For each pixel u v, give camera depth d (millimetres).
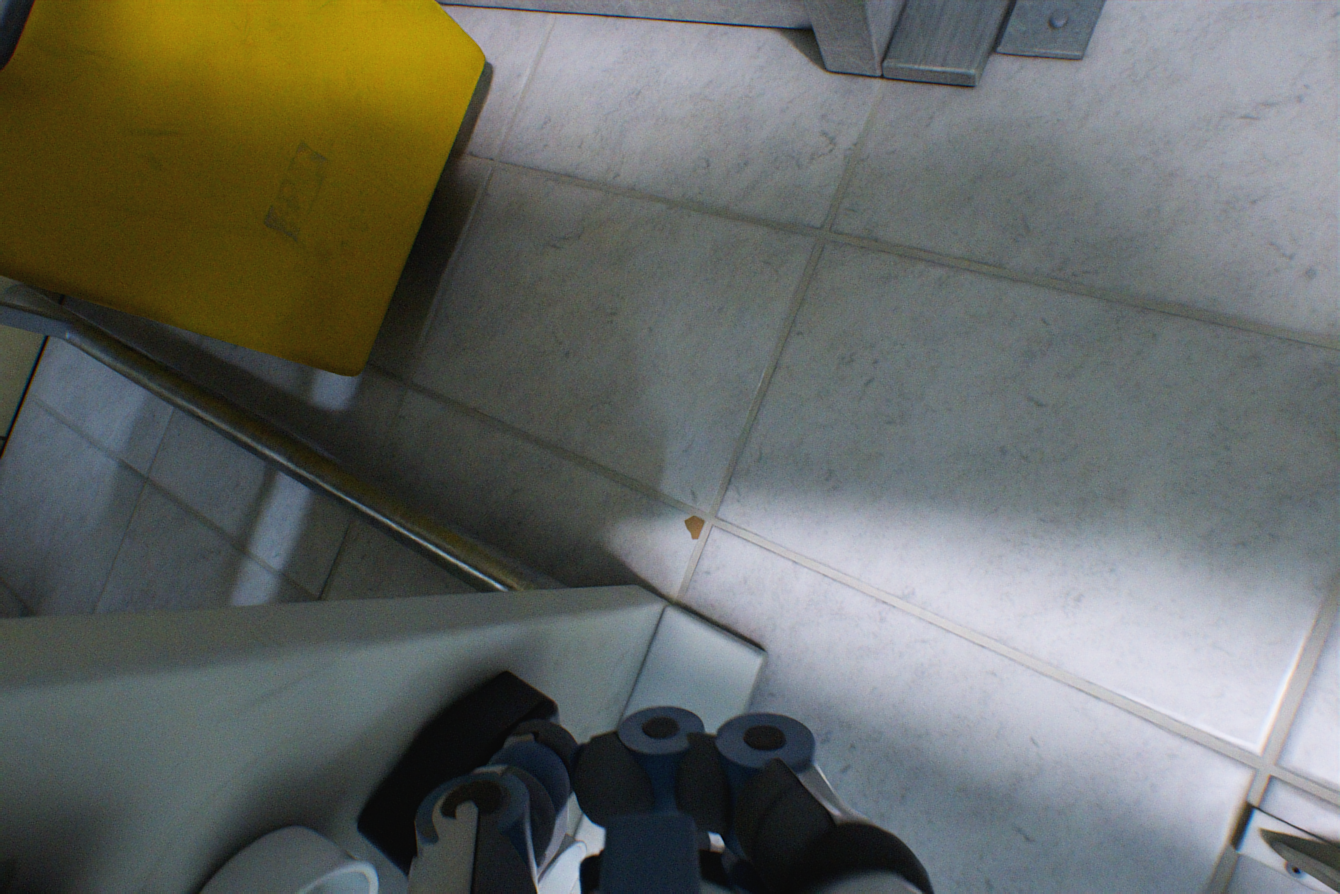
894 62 445
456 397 578
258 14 405
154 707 179
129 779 180
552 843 342
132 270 395
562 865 398
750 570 449
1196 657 347
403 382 608
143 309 408
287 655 209
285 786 226
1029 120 422
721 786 157
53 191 355
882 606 412
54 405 844
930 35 438
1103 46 412
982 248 421
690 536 470
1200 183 379
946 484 408
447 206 619
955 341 419
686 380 491
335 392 640
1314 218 356
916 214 442
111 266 386
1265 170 368
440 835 157
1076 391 388
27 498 835
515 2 605
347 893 238
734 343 480
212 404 627
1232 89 380
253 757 211
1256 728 333
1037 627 378
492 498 545
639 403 504
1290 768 326
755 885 159
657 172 530
